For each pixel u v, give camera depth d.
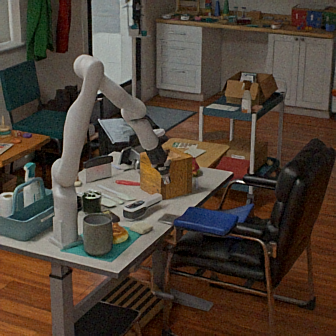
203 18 7.847
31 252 3.146
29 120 5.764
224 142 6.763
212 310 4.157
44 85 6.324
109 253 3.126
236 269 3.649
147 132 3.258
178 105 7.839
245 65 8.155
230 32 8.086
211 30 7.881
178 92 8.070
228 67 8.248
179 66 7.894
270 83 5.510
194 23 7.668
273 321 3.583
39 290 4.349
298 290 4.361
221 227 3.257
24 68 5.799
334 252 4.801
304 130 7.090
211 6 8.124
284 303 4.228
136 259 3.108
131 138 3.989
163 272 4.192
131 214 3.396
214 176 3.931
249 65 8.135
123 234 3.207
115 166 4.031
